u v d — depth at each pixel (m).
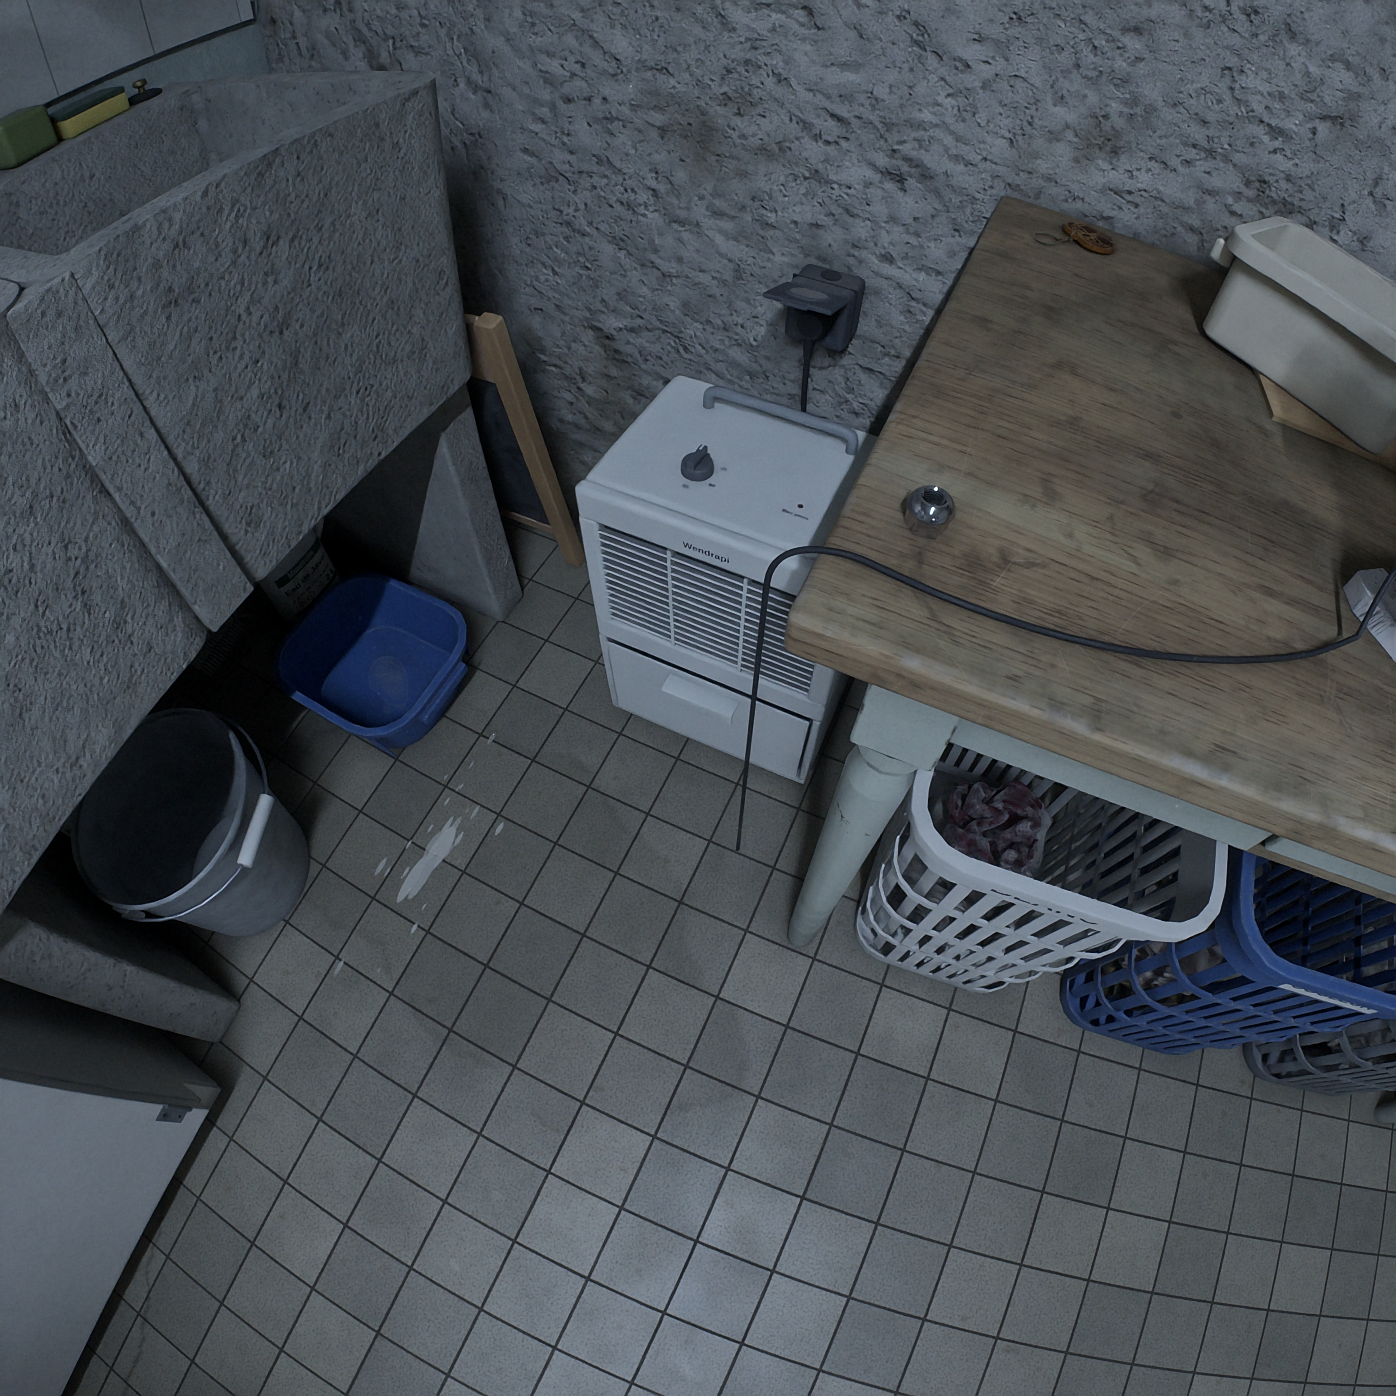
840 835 0.591
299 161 0.478
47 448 0.370
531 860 0.990
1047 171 0.635
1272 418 0.466
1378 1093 0.843
